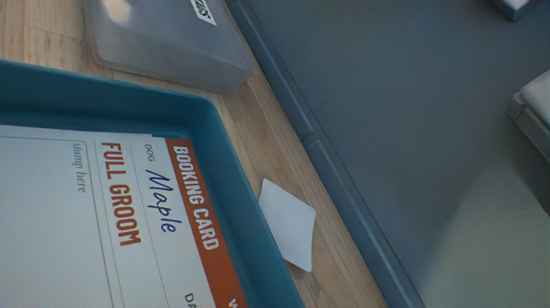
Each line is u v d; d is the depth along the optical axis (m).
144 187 0.125
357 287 0.210
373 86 0.243
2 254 0.078
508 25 0.181
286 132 0.275
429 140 0.213
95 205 0.106
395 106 0.231
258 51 0.337
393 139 0.231
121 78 0.166
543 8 0.168
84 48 0.159
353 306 0.193
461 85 0.200
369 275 0.230
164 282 0.108
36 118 0.111
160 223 0.121
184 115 0.160
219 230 0.141
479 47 0.192
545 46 0.168
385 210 0.234
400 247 0.226
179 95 0.145
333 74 0.269
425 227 0.214
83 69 0.150
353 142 0.255
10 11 0.136
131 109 0.136
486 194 0.189
